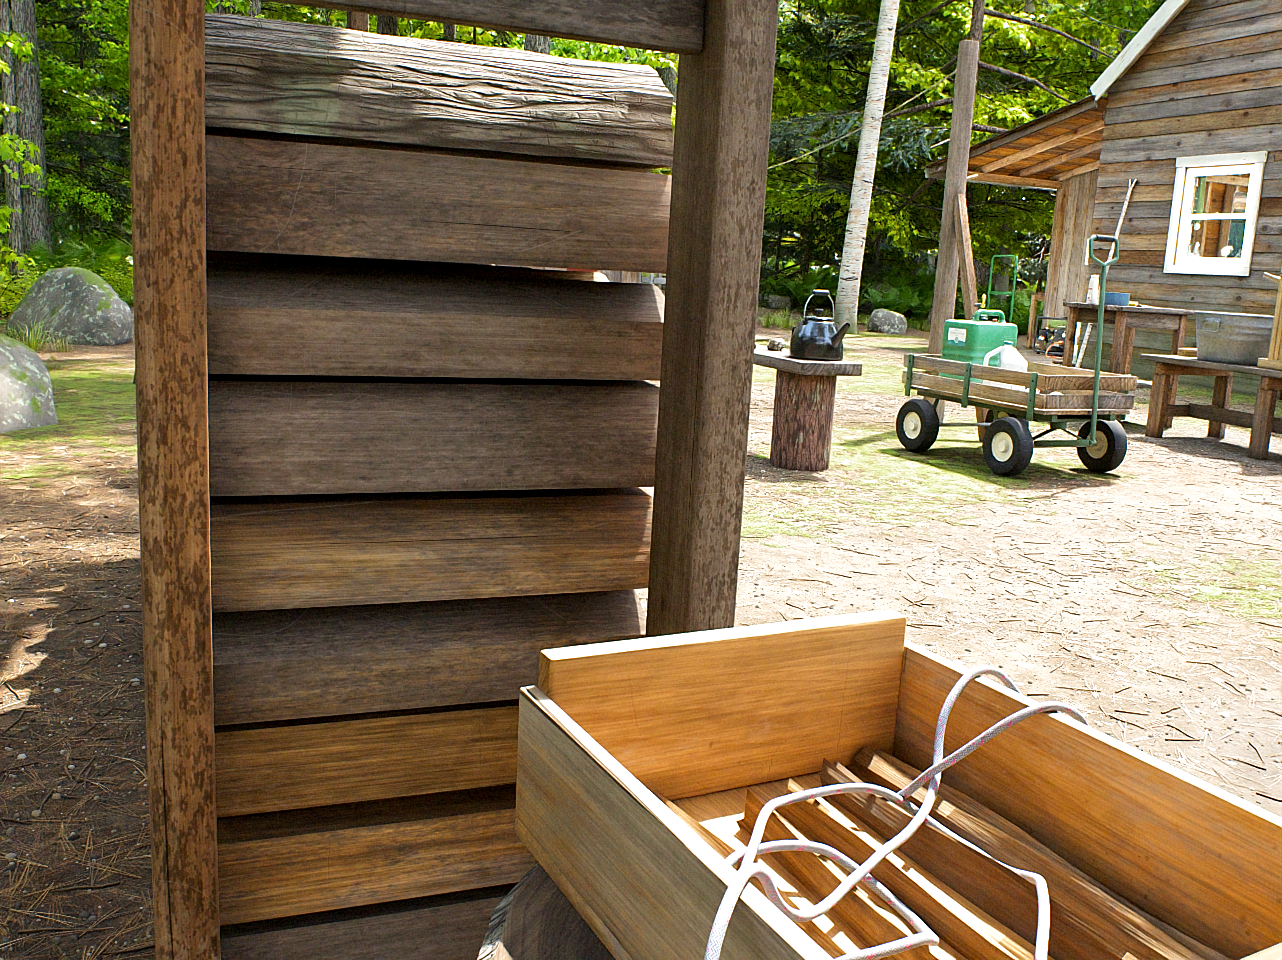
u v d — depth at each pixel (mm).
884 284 20108
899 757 711
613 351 961
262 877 925
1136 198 10986
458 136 898
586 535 983
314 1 748
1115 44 22604
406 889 973
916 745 696
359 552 907
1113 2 18269
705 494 890
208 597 764
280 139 909
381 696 929
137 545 2917
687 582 903
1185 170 10435
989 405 4986
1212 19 10091
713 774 649
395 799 1006
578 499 997
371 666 918
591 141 938
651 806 474
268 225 838
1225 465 5447
